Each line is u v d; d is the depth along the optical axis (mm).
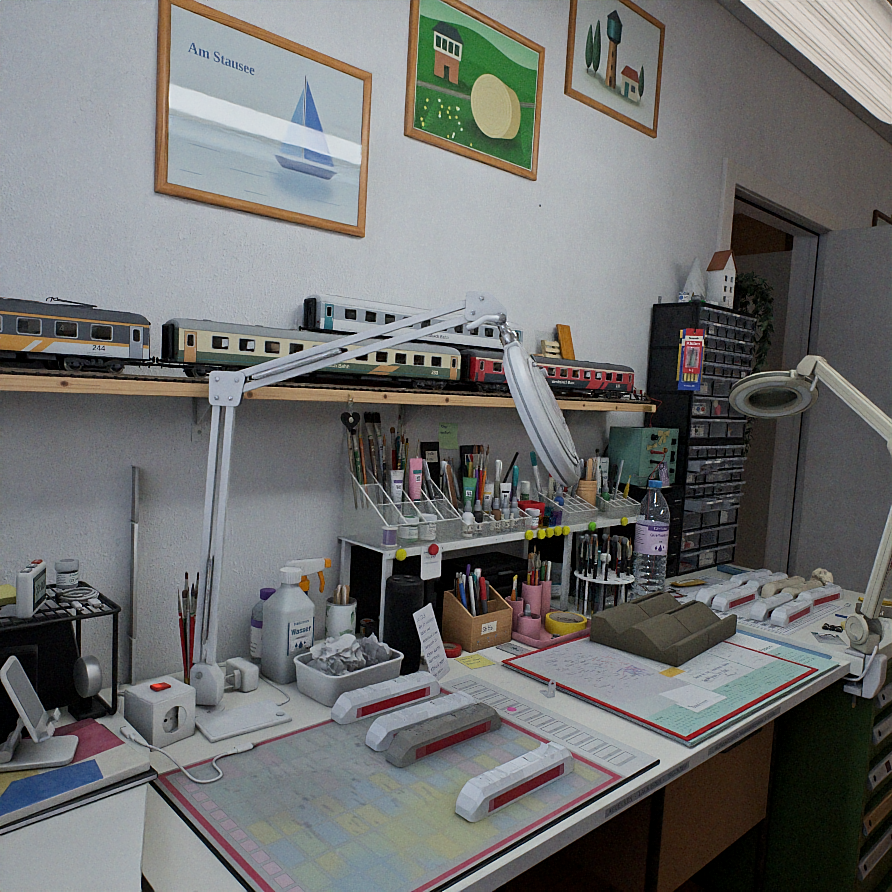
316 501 1525
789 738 1755
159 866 810
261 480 1435
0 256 1103
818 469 3174
